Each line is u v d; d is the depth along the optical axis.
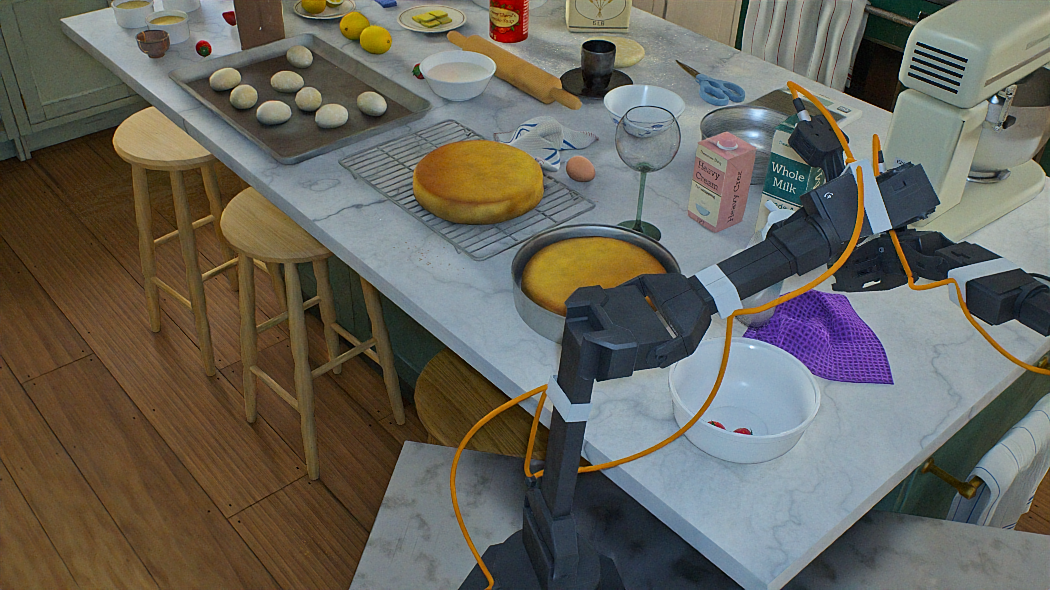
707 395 1.267
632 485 1.183
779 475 1.185
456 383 1.713
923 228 1.562
